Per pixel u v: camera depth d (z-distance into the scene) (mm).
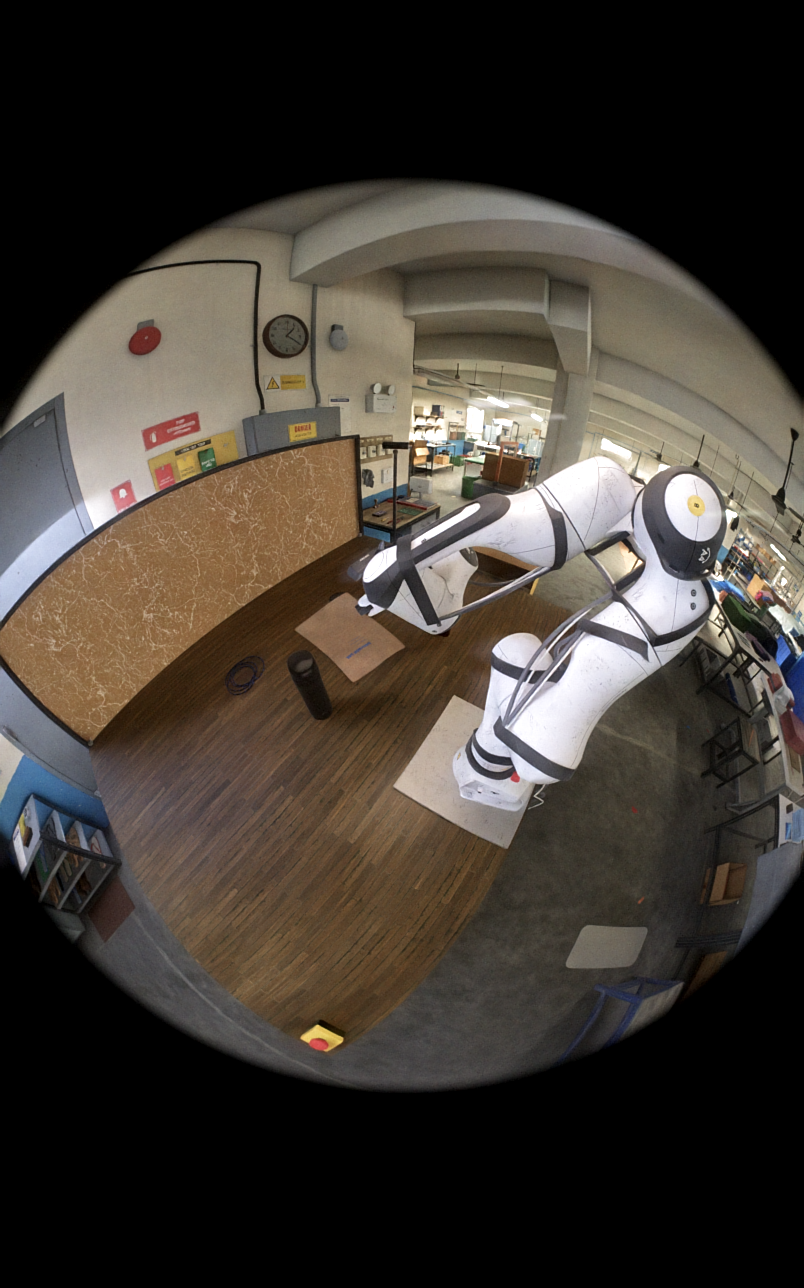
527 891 904
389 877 437
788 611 2684
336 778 600
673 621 205
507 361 2182
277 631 951
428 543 335
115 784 429
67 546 445
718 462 2291
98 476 459
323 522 1253
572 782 1339
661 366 971
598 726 1609
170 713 658
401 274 788
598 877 876
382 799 571
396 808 557
